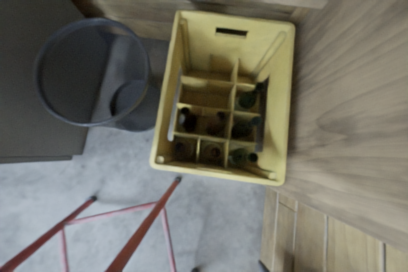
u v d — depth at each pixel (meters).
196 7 0.496
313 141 0.320
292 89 0.425
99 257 0.562
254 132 0.535
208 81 0.526
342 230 0.276
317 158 0.303
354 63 0.253
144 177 0.597
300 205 0.390
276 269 0.452
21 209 0.582
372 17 0.234
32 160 0.427
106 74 0.649
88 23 0.367
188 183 0.595
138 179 0.596
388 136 0.194
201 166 0.451
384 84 0.206
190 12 0.384
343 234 0.273
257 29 0.404
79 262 0.560
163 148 0.411
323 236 0.312
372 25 0.232
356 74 0.247
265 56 0.486
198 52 0.529
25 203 0.585
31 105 0.404
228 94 0.610
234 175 0.336
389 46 0.206
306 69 0.376
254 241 0.570
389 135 0.193
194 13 0.384
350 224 0.225
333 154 0.269
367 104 0.224
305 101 0.363
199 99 0.624
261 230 0.575
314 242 0.332
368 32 0.237
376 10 0.230
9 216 0.579
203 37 0.458
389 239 0.179
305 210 0.370
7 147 0.366
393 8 0.208
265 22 0.382
